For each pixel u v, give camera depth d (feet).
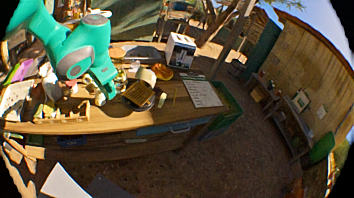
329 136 2.144
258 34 19.392
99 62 0.919
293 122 6.330
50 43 0.473
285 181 3.917
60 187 0.657
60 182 0.709
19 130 0.548
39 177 1.293
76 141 2.443
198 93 2.445
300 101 5.190
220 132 5.053
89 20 0.560
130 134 3.070
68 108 1.319
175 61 2.726
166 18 8.879
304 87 5.293
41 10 0.199
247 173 4.234
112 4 6.230
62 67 0.530
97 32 0.639
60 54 0.495
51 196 0.446
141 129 1.835
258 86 9.719
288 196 2.254
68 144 2.333
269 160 4.989
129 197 2.645
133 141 3.236
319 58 3.399
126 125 1.549
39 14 0.206
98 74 0.952
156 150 3.402
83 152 2.520
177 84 2.470
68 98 1.445
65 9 6.814
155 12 8.136
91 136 2.955
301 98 5.102
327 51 2.356
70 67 0.580
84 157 2.439
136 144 3.337
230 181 3.863
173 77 2.594
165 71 2.382
